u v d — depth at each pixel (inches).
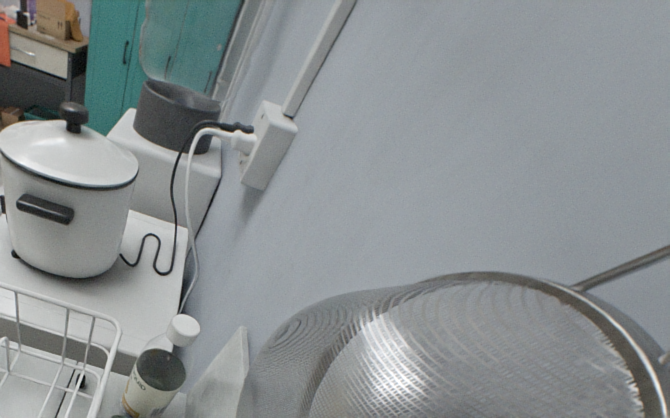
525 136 4.64
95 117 88.78
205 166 28.55
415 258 5.88
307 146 12.27
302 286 9.54
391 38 8.82
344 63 11.26
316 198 10.32
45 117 100.88
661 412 2.11
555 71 4.51
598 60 4.06
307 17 17.53
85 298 20.62
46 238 18.30
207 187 29.45
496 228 4.66
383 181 7.38
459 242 5.14
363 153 8.50
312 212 10.30
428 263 5.59
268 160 14.84
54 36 76.64
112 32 74.55
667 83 3.40
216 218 26.06
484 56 5.72
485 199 4.94
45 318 18.76
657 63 3.52
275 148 14.42
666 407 2.10
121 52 76.97
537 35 4.91
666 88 3.40
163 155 28.27
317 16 15.85
